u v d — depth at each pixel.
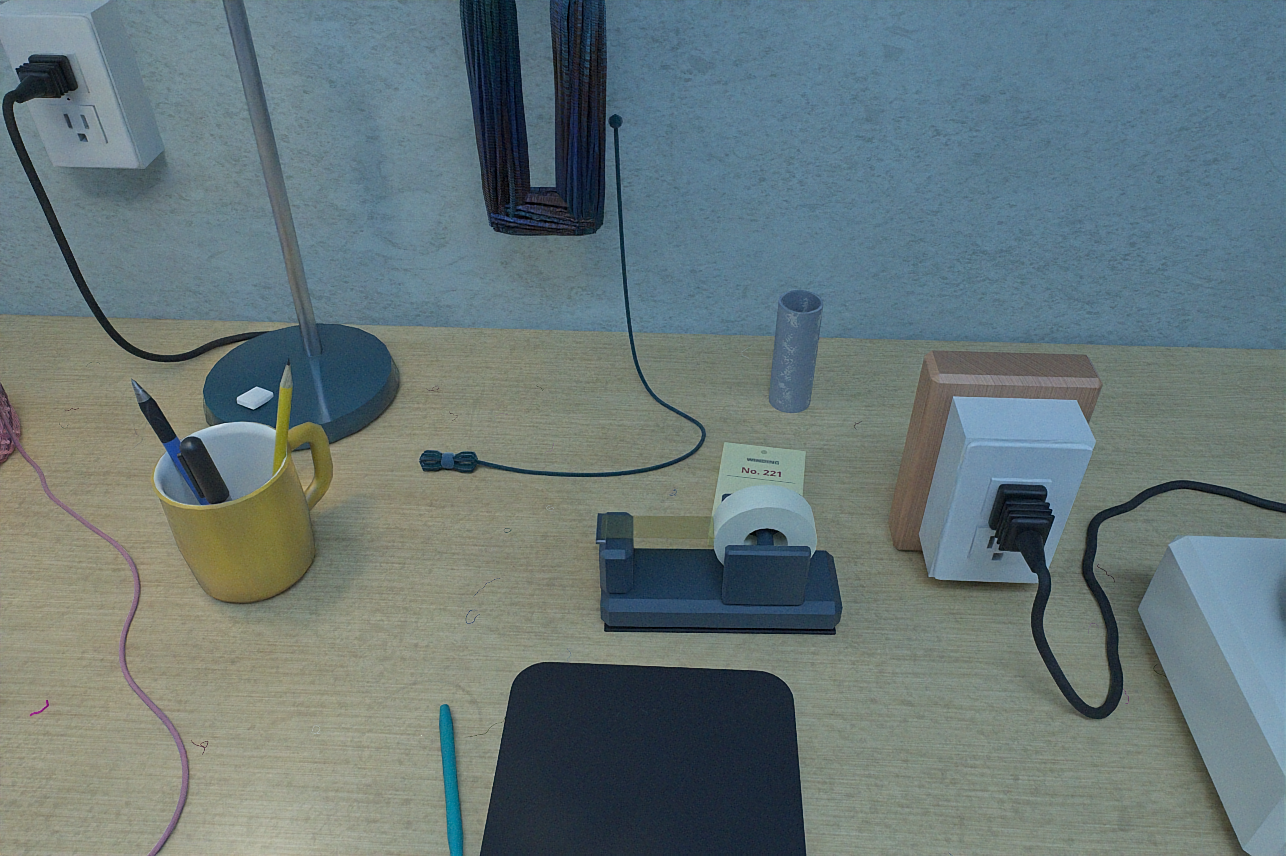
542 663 0.602
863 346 0.868
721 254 0.840
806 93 0.749
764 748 0.556
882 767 0.551
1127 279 0.835
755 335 0.890
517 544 0.683
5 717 0.578
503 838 0.516
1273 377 0.831
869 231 0.819
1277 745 0.476
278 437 0.602
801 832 0.518
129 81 0.753
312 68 0.757
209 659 0.609
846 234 0.822
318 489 0.687
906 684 0.593
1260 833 0.486
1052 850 0.514
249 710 0.580
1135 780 0.545
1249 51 0.714
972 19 0.709
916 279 0.845
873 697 0.586
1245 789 0.497
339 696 0.587
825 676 0.598
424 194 0.819
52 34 0.709
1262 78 0.726
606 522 0.603
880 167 0.783
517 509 0.710
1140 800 0.536
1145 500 0.714
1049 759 0.554
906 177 0.787
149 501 0.718
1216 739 0.524
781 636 0.621
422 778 0.546
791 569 0.583
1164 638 0.583
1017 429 0.565
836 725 0.571
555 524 0.698
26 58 0.721
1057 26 0.710
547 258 0.851
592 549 0.679
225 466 0.656
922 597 0.646
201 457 0.553
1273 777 0.474
